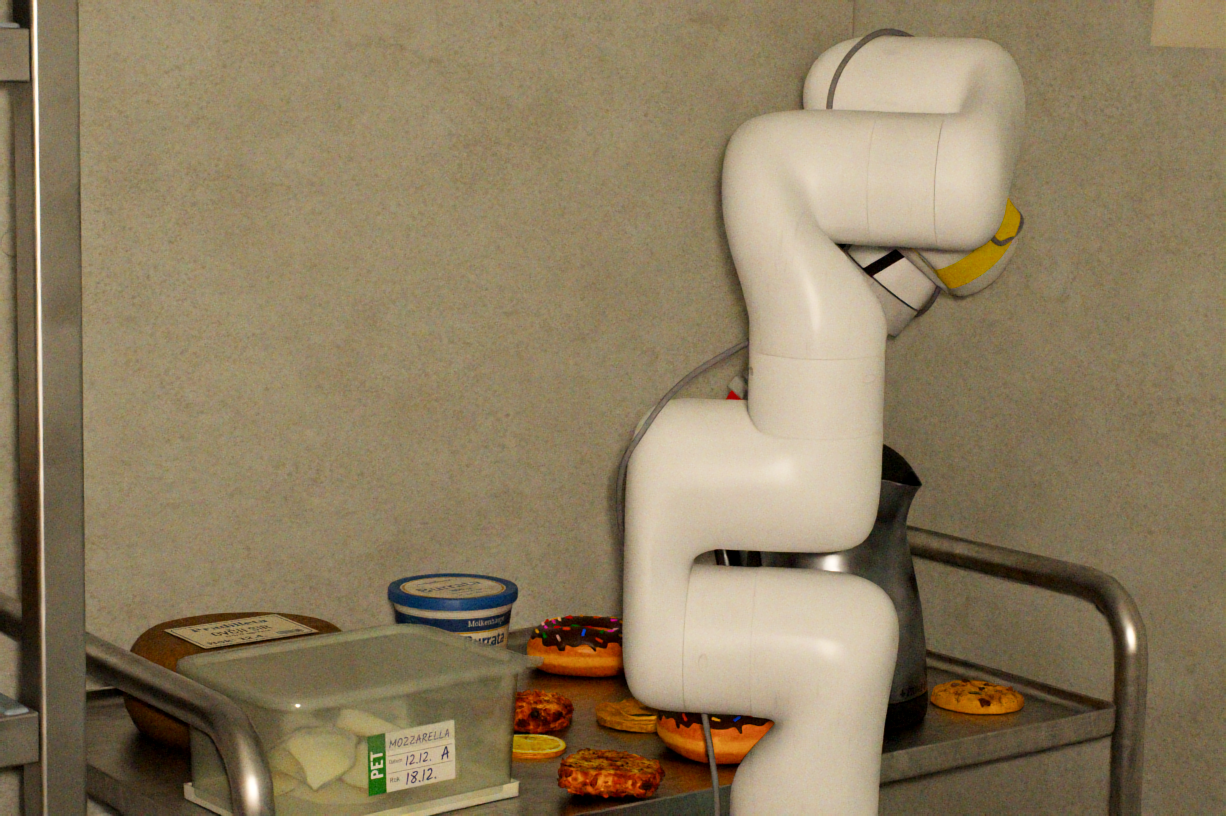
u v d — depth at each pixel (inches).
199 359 77.83
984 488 88.64
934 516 90.90
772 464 57.29
